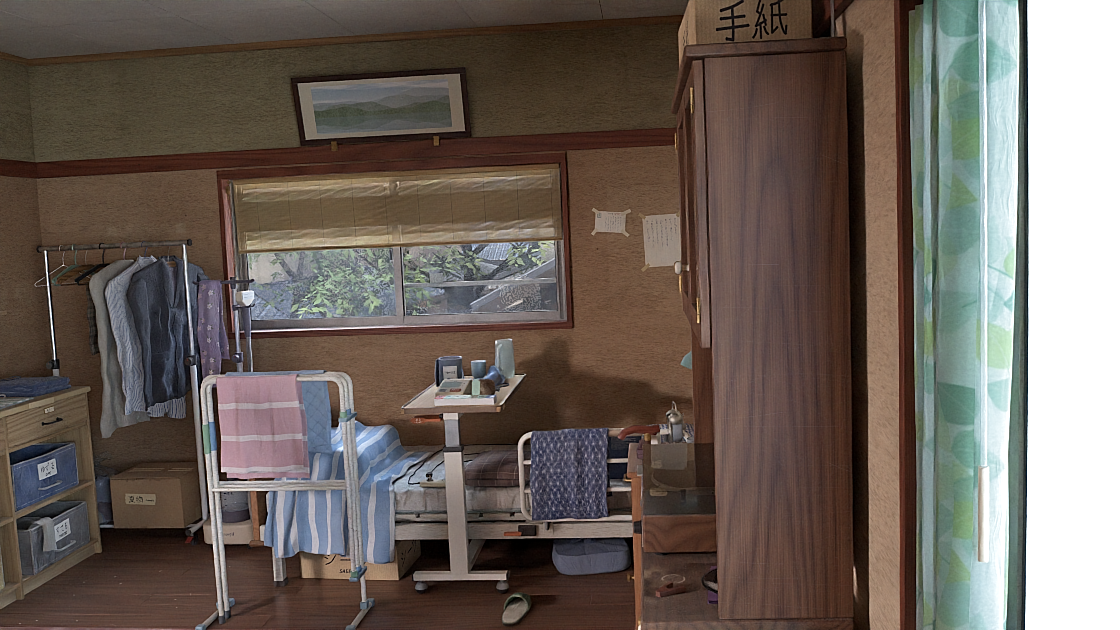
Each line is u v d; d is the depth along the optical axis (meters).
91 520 4.268
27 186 4.615
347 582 3.805
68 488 4.111
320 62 4.505
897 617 1.469
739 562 1.665
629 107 4.397
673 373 4.495
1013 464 1.222
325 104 4.450
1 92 4.437
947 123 1.164
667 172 4.409
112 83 4.606
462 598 3.591
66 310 4.738
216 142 4.587
